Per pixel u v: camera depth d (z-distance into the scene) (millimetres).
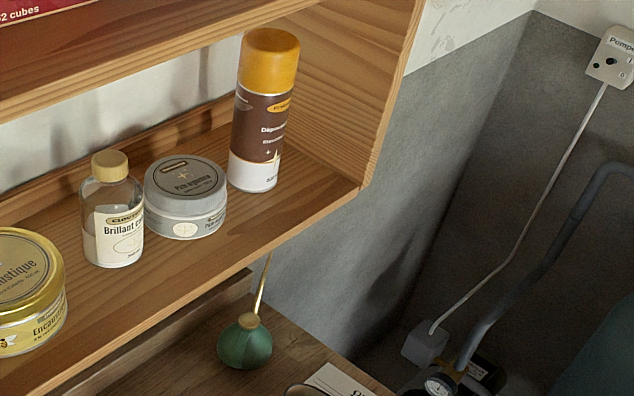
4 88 456
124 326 726
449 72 1461
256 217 860
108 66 492
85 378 1107
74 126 804
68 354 695
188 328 1249
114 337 716
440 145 1674
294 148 965
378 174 1511
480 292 2099
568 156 1706
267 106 798
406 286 2187
